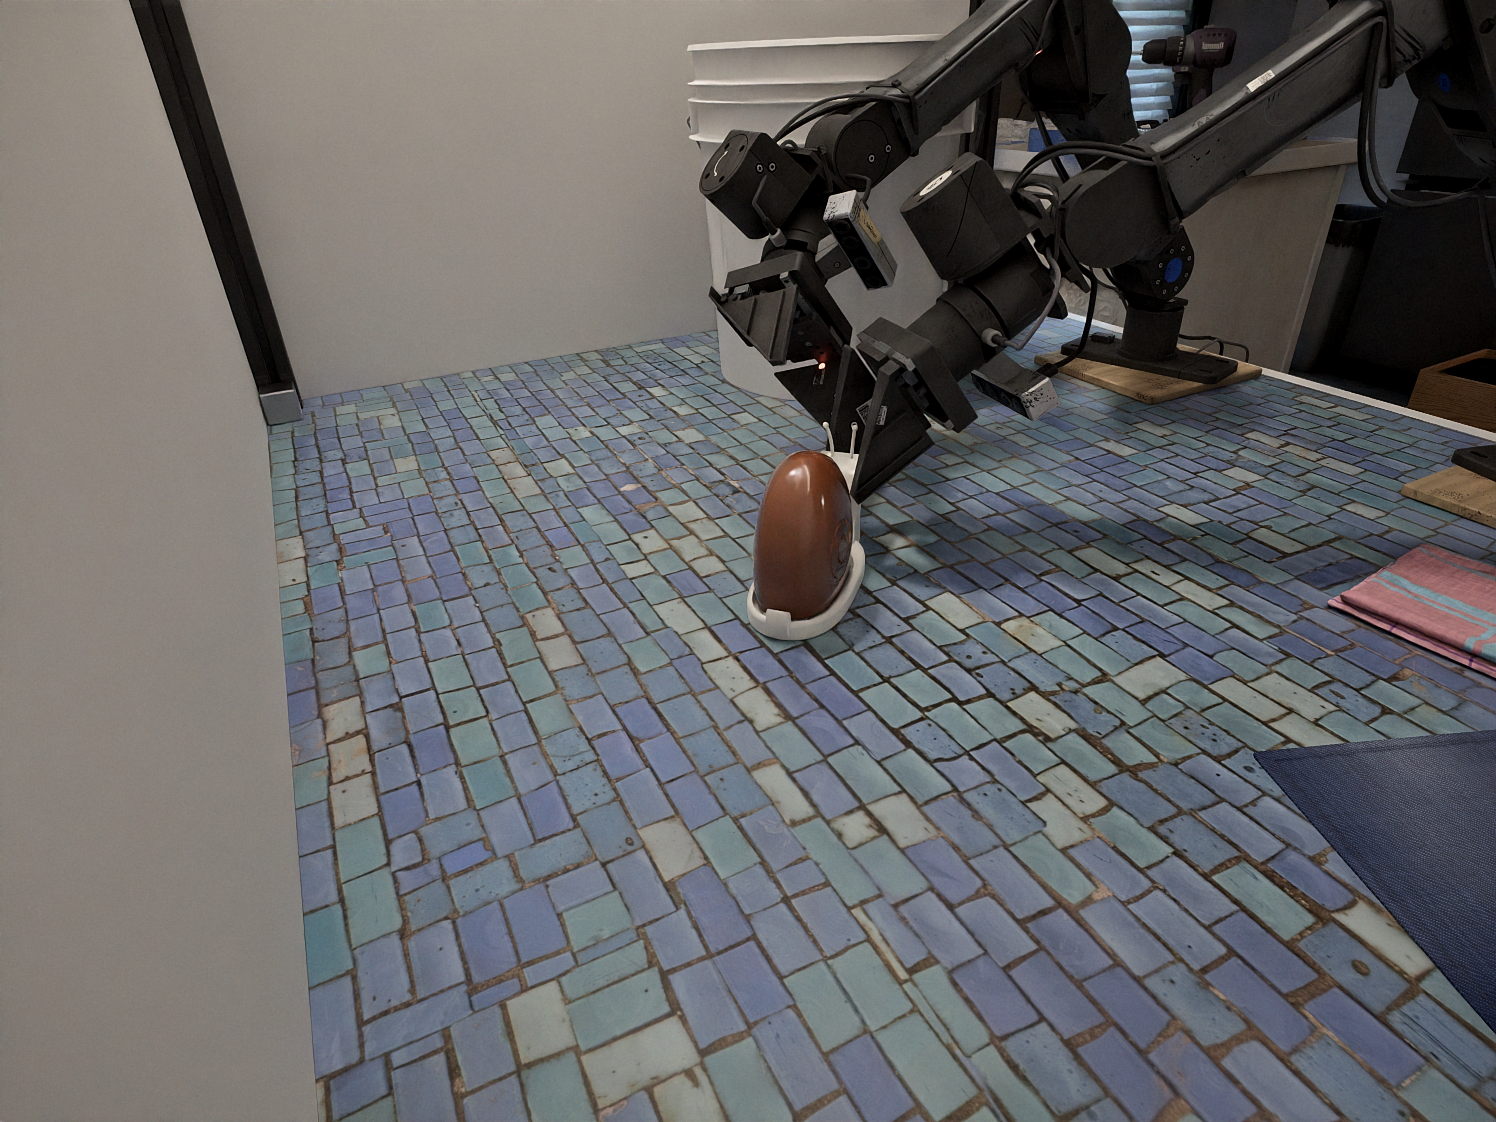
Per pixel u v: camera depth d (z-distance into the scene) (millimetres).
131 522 305
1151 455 830
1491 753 471
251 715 419
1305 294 2081
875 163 750
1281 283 2029
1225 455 825
